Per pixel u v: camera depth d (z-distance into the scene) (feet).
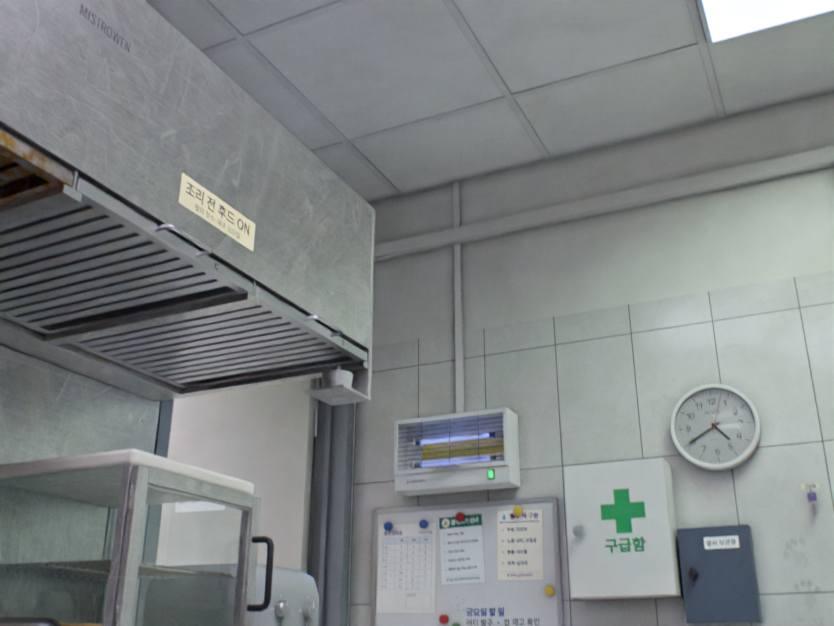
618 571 7.579
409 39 7.957
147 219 4.298
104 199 3.956
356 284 6.095
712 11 7.450
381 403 9.789
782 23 7.576
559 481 8.536
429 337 9.805
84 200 3.900
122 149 4.111
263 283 5.032
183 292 4.923
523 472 8.739
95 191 3.911
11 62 3.567
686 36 7.885
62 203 3.833
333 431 9.696
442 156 9.858
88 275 4.704
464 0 7.474
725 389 7.992
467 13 7.629
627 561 7.574
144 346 5.807
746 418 7.842
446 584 8.651
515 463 8.676
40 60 3.718
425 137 9.494
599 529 7.783
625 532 7.668
